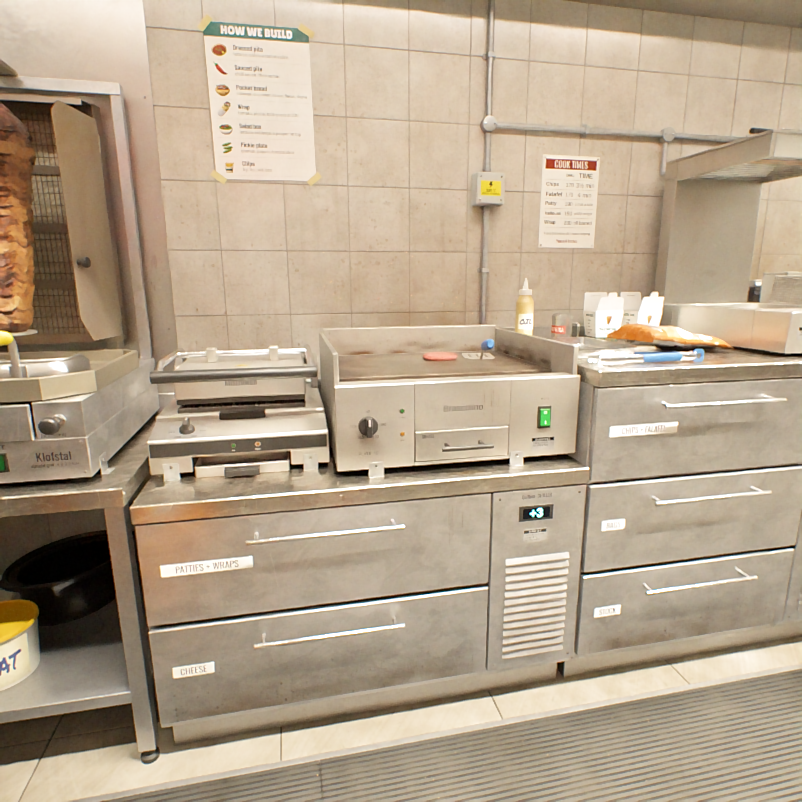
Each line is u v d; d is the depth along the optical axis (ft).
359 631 4.020
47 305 4.965
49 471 3.567
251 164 5.346
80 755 4.218
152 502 3.650
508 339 5.583
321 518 3.901
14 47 4.731
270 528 3.833
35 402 3.461
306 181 5.499
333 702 4.534
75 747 4.291
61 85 4.704
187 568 3.763
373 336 5.631
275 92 5.251
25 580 4.870
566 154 6.020
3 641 3.928
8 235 3.894
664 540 4.628
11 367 3.559
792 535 4.937
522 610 4.439
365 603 4.143
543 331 6.312
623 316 6.221
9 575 4.732
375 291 5.896
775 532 4.884
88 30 4.818
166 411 4.412
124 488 3.592
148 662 4.062
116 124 4.867
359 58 5.354
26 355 4.686
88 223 4.595
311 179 5.497
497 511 4.206
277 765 4.125
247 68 5.156
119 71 4.936
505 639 4.485
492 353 5.710
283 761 4.159
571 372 4.367
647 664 5.191
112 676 4.146
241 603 3.912
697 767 4.100
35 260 4.865
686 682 4.958
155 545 3.681
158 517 3.631
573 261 6.320
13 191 3.880
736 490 4.678
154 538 3.669
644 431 4.335
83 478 3.713
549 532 4.354
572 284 6.381
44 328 5.002
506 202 5.994
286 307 5.731
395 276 5.907
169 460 4.024
